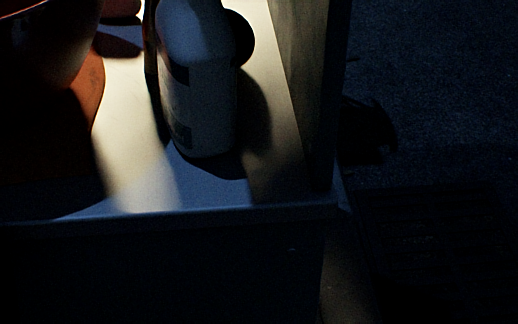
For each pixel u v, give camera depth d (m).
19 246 0.639
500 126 2.179
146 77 0.747
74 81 0.738
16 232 0.611
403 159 2.069
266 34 0.805
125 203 0.624
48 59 0.602
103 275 0.675
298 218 0.639
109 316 0.714
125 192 0.633
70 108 0.708
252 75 0.753
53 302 0.692
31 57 0.585
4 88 0.594
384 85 2.306
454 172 2.036
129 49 0.781
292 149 0.676
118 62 0.764
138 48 0.782
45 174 0.644
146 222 0.621
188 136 0.640
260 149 0.675
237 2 0.850
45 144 0.672
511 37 2.514
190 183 0.642
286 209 0.630
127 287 0.690
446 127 2.171
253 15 0.831
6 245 0.596
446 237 1.861
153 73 0.745
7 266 0.596
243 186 0.641
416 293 1.741
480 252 1.833
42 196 0.628
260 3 0.850
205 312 0.727
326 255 1.622
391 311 1.699
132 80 0.743
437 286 1.756
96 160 0.660
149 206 0.622
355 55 2.416
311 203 0.630
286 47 0.728
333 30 0.535
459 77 2.345
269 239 0.669
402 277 1.774
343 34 0.538
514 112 2.227
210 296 0.712
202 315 0.729
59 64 0.621
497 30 2.542
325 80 0.563
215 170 0.654
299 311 0.743
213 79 0.606
